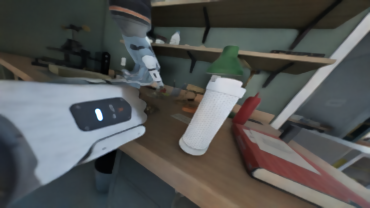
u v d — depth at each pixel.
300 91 0.556
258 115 0.643
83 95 0.053
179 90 0.763
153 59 0.192
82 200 0.538
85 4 0.981
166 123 0.244
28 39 0.829
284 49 0.563
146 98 0.458
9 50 0.787
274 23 0.533
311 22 0.470
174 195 0.187
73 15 0.955
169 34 0.842
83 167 0.704
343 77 1.827
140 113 0.100
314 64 0.405
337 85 1.848
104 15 1.128
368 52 1.634
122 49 1.110
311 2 0.392
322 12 0.418
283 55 0.420
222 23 0.632
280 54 0.424
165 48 0.687
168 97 0.650
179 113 0.356
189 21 0.695
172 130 0.217
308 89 0.540
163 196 0.201
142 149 0.142
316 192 0.118
